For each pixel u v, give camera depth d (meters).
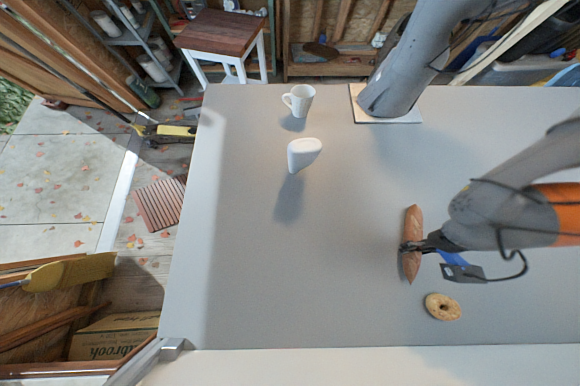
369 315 0.440
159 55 1.486
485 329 0.434
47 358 0.936
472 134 0.636
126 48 1.472
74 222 1.280
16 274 0.808
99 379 0.521
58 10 1.039
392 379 0.330
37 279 0.800
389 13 1.545
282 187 0.553
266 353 0.399
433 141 0.623
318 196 0.545
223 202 0.533
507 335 0.431
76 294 1.077
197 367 0.360
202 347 0.413
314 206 0.534
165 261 1.201
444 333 0.430
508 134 0.639
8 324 0.809
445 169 0.585
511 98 0.699
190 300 0.445
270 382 0.325
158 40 1.511
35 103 1.645
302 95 0.595
